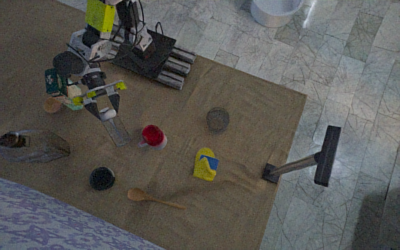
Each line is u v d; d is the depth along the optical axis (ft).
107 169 2.933
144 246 2.558
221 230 2.839
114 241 2.325
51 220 2.205
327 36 6.282
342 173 5.334
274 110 3.245
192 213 2.890
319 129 5.606
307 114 5.706
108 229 2.607
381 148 5.487
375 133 5.580
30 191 2.839
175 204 2.879
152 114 3.230
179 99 3.289
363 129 5.606
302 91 5.865
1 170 3.035
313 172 5.339
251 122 3.199
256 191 2.959
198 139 3.136
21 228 1.870
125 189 2.966
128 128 3.177
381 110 5.730
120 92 3.316
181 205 2.914
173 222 2.863
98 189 2.869
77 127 3.181
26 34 3.555
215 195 2.945
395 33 6.278
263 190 2.962
